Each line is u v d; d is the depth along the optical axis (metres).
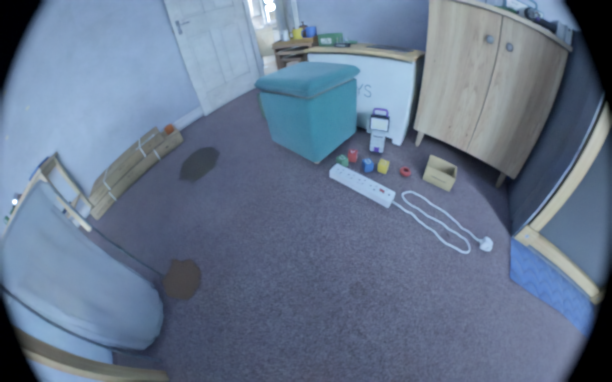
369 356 0.376
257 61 2.033
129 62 0.990
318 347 0.418
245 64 1.893
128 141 1.312
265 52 5.219
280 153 1.041
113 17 0.623
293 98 0.703
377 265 0.550
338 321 0.460
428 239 0.564
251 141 1.197
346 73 0.712
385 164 0.787
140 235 0.792
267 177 0.920
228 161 1.086
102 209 1.000
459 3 0.308
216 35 1.447
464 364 0.267
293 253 0.630
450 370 0.275
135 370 0.249
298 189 0.831
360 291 0.506
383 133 0.835
